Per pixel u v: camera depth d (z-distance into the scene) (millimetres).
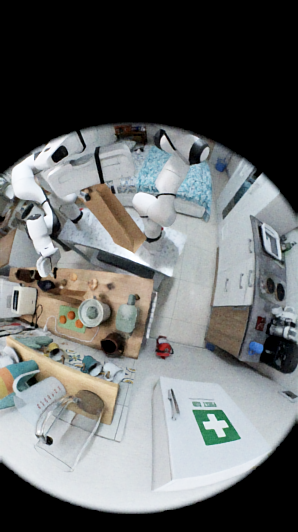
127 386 503
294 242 371
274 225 485
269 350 571
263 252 605
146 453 205
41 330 830
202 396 320
